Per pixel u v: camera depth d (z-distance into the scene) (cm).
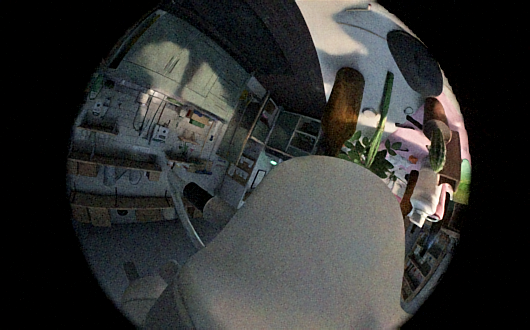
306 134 215.3
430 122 5.6
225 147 227.2
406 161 25.4
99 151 49.4
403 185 46.1
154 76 55.3
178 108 136.4
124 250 67.4
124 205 91.0
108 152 64.9
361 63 11.2
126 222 106.4
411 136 16.4
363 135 34.9
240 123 216.0
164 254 119.3
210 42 73.5
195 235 6.0
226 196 278.4
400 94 10.4
